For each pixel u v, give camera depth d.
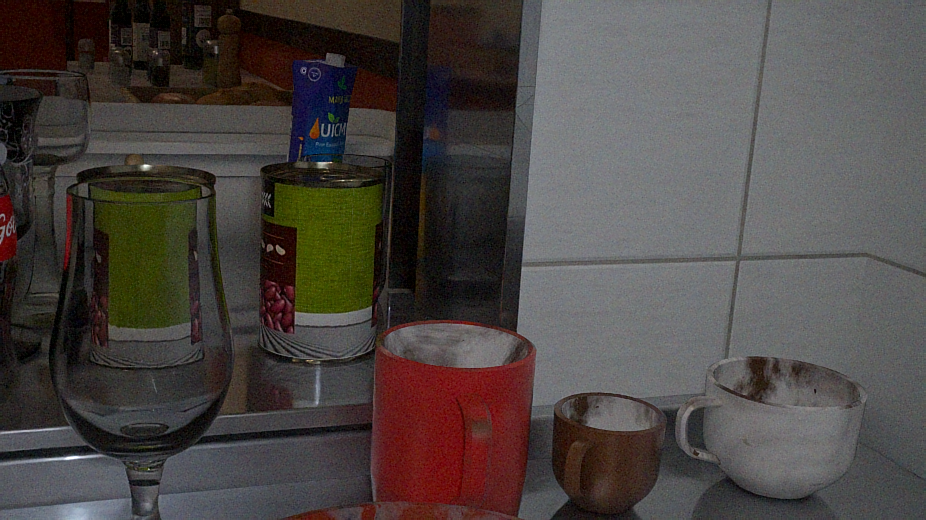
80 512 0.558
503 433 0.528
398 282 0.832
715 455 0.621
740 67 0.668
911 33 0.693
